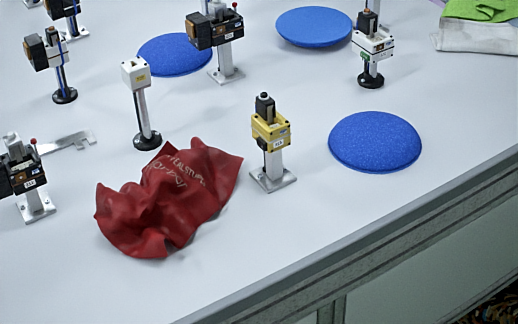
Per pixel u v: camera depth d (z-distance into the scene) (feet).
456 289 3.498
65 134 3.240
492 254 3.517
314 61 3.623
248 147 3.104
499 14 3.913
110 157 3.093
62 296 2.484
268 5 4.125
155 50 3.640
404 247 2.930
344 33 3.681
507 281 3.867
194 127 3.233
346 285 2.852
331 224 2.718
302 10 3.895
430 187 2.851
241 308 2.490
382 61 3.601
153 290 2.498
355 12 4.021
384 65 3.571
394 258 2.951
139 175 2.990
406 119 3.212
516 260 3.767
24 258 2.635
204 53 3.647
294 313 2.754
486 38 3.682
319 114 3.268
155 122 3.277
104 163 3.062
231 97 3.404
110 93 3.484
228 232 2.710
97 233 2.731
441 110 3.256
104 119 3.315
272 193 2.869
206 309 2.425
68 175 3.010
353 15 3.993
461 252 3.284
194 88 3.479
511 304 5.037
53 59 3.251
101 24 4.056
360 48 3.308
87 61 3.738
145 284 2.521
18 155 2.681
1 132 3.280
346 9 4.053
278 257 2.599
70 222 2.783
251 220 2.755
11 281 2.543
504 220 3.372
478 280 3.601
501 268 3.699
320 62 3.613
